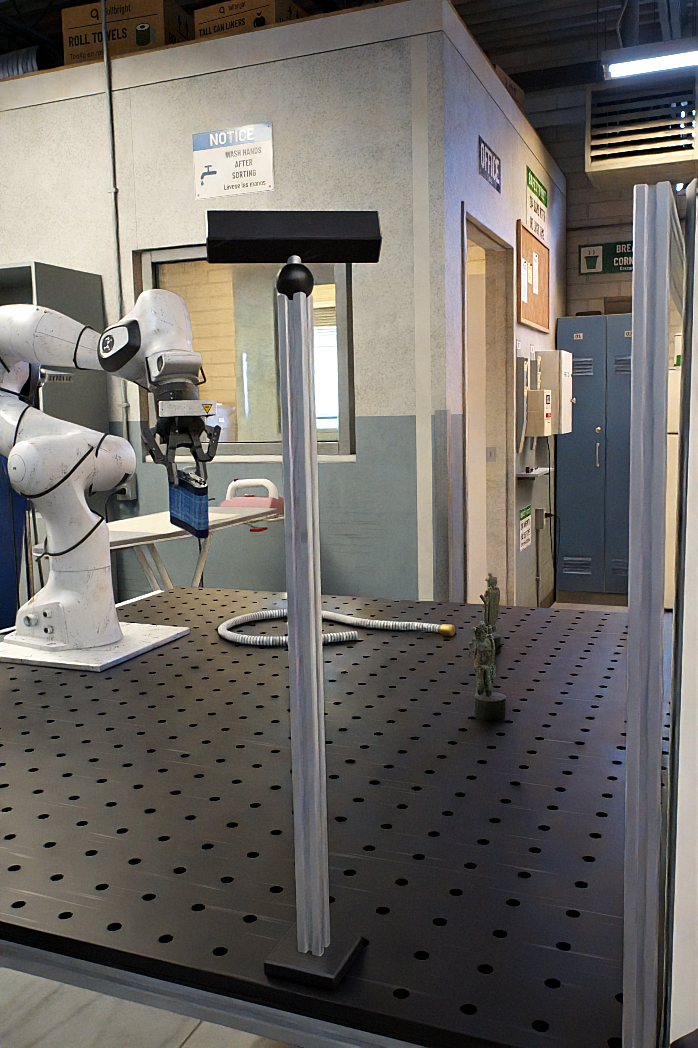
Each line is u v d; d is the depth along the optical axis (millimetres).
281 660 1593
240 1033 1849
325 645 1696
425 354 3428
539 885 824
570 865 858
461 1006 660
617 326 5498
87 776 1098
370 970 704
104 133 3835
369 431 3548
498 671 1496
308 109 3487
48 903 812
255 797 1027
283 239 635
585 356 5588
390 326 3466
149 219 3803
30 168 3995
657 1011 649
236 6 3727
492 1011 653
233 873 858
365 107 3403
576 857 873
